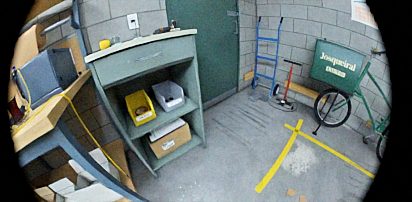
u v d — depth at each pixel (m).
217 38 1.255
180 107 0.819
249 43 1.635
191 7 0.933
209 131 1.264
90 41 0.574
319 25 0.838
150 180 0.815
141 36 0.802
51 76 0.207
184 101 0.838
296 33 1.151
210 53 1.280
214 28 1.180
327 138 0.840
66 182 0.357
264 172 0.781
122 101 0.874
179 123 0.940
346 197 0.271
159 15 0.809
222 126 1.306
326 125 0.937
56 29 0.352
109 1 0.530
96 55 0.342
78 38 0.478
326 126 0.941
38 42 0.212
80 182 0.424
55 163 0.535
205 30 1.127
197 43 1.135
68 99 0.234
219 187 0.745
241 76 1.802
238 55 1.573
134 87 0.901
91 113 0.747
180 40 0.553
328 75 0.689
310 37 1.014
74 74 0.376
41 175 0.376
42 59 0.162
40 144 0.125
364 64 0.486
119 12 0.617
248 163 0.884
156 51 0.505
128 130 0.653
